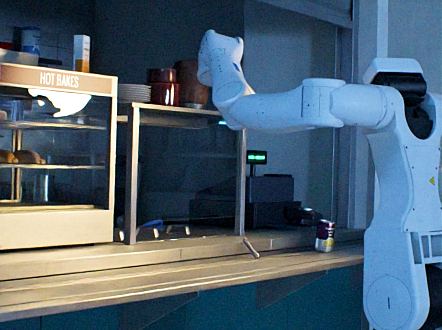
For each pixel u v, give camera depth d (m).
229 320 3.024
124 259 2.565
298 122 2.009
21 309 1.878
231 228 3.671
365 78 2.179
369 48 3.837
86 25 5.642
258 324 3.170
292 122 2.022
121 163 5.167
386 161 2.094
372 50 3.829
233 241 3.061
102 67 5.652
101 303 2.077
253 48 4.160
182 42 5.311
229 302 3.021
